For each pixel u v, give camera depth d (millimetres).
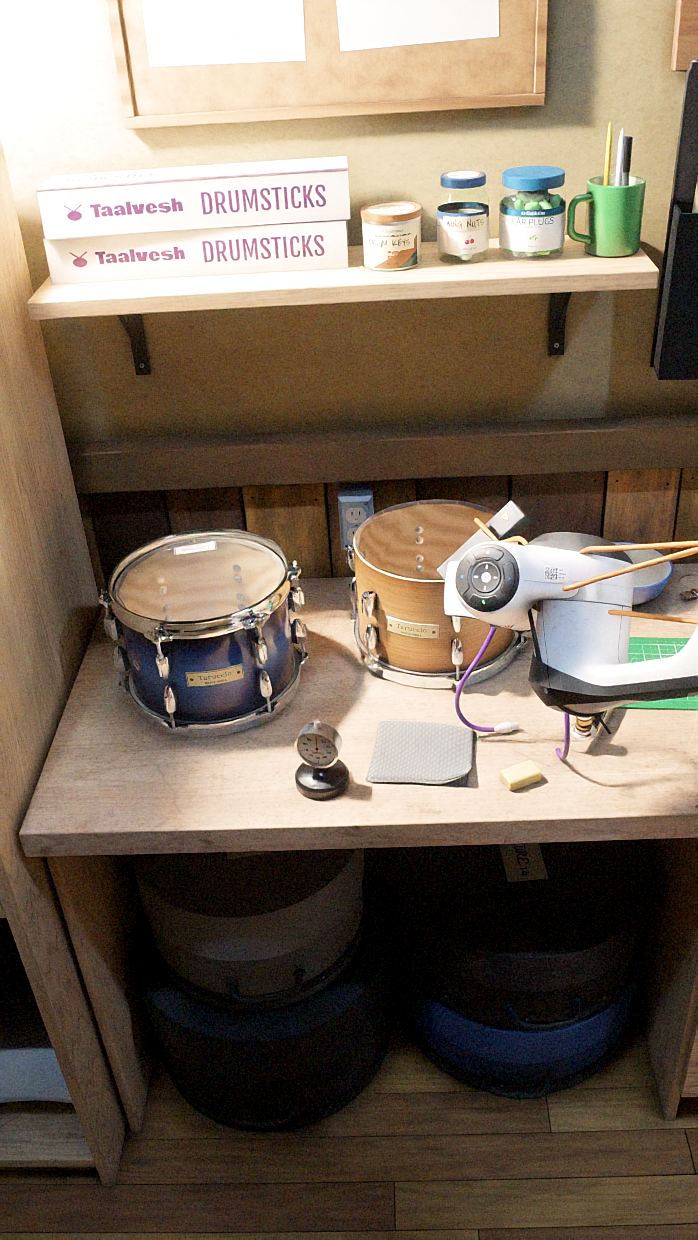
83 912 1631
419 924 1783
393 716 1576
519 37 1428
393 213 1437
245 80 1463
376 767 1480
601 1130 1868
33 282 1639
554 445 1725
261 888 1671
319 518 1859
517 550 1065
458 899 1796
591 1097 1921
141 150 1531
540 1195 1778
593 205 1445
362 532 1674
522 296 1641
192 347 1694
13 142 1526
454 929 1744
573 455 1735
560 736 1518
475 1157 1840
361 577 1612
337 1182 1818
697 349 1588
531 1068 1873
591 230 1465
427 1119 1905
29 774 1499
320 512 1852
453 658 1581
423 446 1730
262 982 1725
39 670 1560
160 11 1416
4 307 1467
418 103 1472
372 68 1453
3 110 1502
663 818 1381
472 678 1622
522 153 1526
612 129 1505
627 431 1710
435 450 1733
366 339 1683
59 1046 1605
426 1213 1764
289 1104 1825
